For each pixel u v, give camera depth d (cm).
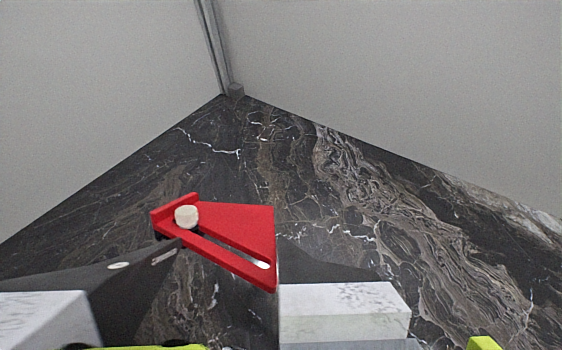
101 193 43.1
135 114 46.4
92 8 33.3
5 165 33.0
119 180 45.1
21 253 35.7
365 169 46.8
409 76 36.5
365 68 39.6
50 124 35.3
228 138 53.1
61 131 36.9
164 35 44.2
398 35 33.2
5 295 5.9
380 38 34.8
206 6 45.3
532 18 24.9
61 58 32.9
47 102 33.8
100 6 34.0
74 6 31.6
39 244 36.6
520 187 39.4
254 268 10.9
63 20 31.3
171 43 46.1
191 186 44.1
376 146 51.2
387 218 39.5
